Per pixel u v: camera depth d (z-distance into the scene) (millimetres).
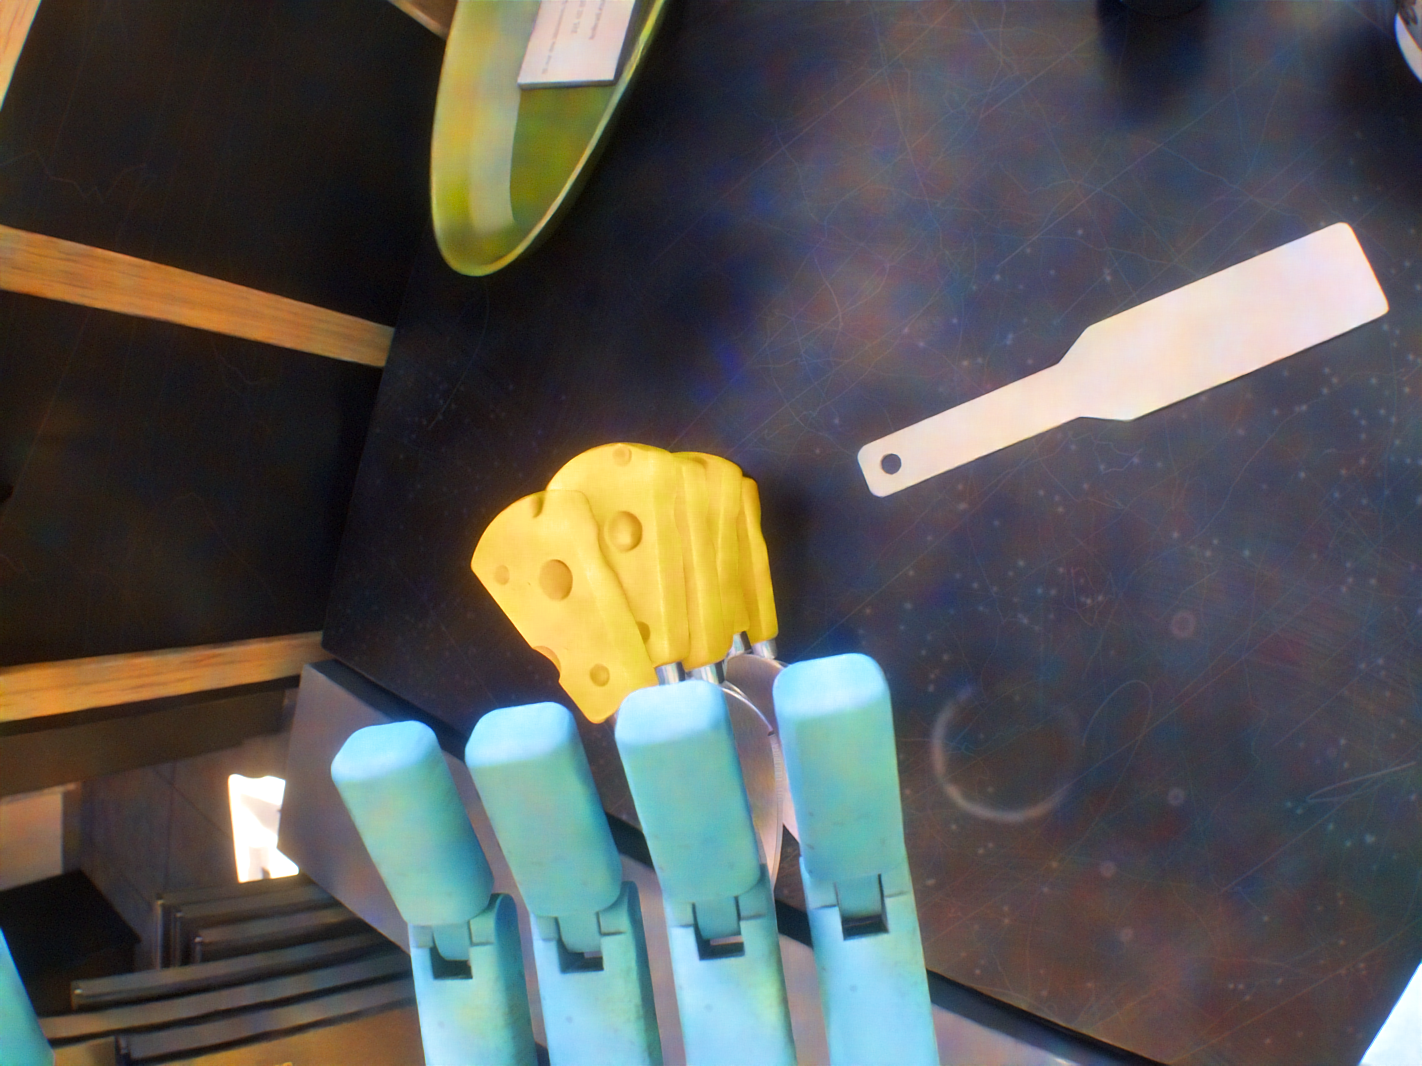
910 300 293
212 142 297
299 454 404
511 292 365
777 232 314
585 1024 105
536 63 344
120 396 303
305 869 431
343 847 417
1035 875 276
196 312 314
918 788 294
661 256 334
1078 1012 268
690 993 105
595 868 106
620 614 224
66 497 293
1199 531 254
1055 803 274
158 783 1978
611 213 344
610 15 328
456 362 378
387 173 388
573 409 352
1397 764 224
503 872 372
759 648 304
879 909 108
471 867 110
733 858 104
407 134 389
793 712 96
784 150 312
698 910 110
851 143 301
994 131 278
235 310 331
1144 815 261
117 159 263
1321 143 229
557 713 104
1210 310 247
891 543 298
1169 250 255
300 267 364
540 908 107
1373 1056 875
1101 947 266
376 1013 375
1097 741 268
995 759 283
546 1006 107
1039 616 277
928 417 292
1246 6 236
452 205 344
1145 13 252
